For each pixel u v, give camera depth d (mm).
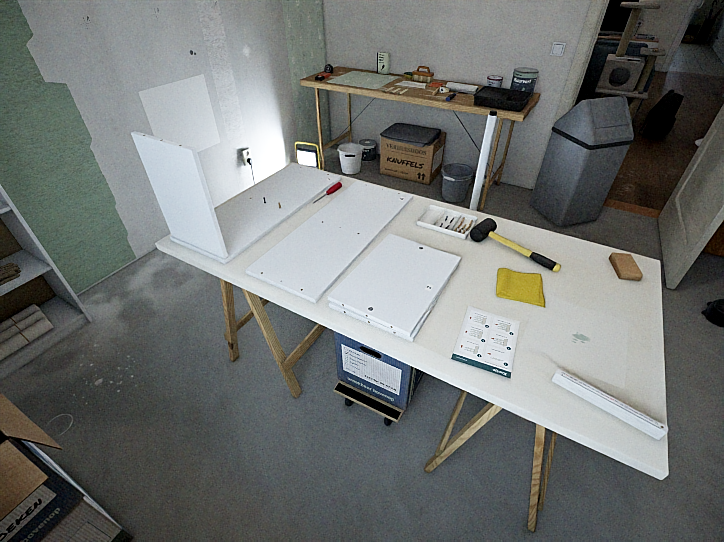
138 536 1292
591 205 2693
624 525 1312
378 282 1149
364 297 1099
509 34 2671
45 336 1881
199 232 1252
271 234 1404
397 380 1401
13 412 998
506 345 1000
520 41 2661
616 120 2373
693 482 1418
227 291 1470
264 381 1768
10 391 1726
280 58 3000
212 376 1789
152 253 2531
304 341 1666
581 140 2399
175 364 1842
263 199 1574
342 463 1481
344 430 1585
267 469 1464
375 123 3611
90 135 2006
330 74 3156
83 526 1090
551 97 2758
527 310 1101
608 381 916
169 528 1311
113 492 1400
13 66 1651
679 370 1805
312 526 1316
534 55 2666
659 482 1420
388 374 1407
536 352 984
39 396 1707
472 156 3311
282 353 1578
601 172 2516
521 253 1311
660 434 793
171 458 1496
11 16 1593
